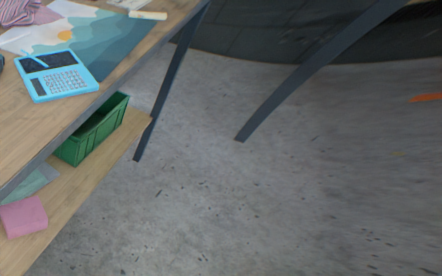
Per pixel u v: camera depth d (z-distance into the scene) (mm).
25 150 538
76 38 788
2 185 491
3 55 745
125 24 835
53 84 644
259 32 2300
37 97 621
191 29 1166
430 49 2155
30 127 577
